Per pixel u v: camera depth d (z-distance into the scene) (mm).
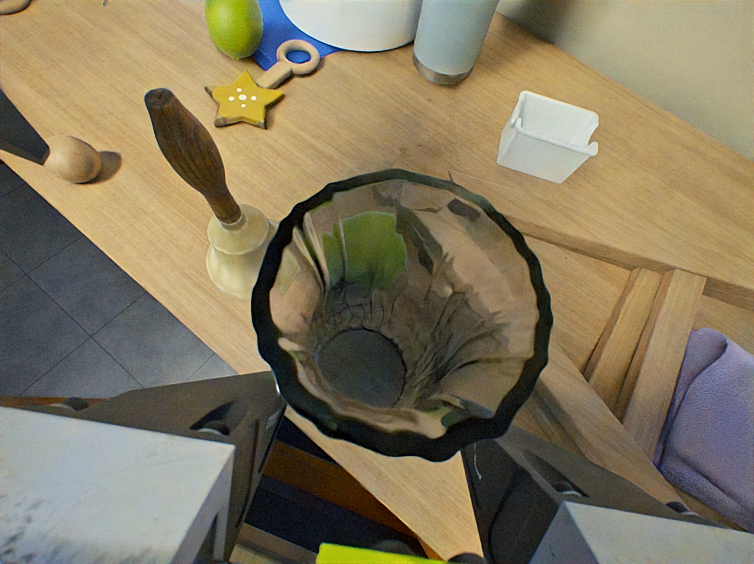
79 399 62
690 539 58
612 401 259
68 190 285
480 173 351
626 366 272
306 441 887
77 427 52
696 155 405
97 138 309
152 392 74
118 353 911
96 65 342
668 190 376
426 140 359
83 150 271
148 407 66
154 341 934
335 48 393
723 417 273
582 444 232
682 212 366
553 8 444
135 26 370
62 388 864
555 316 298
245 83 341
